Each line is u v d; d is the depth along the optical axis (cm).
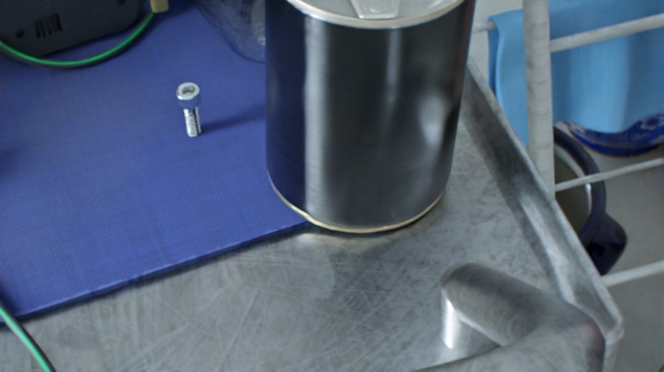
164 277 49.2
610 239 130.0
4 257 50.1
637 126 154.4
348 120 45.0
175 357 46.5
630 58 100.8
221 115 54.5
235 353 46.4
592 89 103.5
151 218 50.8
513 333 37.8
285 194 50.0
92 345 47.2
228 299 48.2
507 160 50.8
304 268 48.9
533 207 49.1
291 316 47.4
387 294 47.7
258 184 51.6
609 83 102.6
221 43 57.7
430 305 47.2
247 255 49.6
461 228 49.6
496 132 51.3
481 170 51.6
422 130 46.0
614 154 166.2
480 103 52.5
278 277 48.7
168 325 47.6
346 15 42.5
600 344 34.9
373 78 43.4
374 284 48.1
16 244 50.5
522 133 104.6
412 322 46.7
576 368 33.6
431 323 46.6
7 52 56.1
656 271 79.5
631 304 150.7
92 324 47.9
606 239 130.0
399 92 44.0
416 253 48.9
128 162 53.1
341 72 43.5
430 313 46.9
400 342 46.2
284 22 43.7
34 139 54.5
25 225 51.1
